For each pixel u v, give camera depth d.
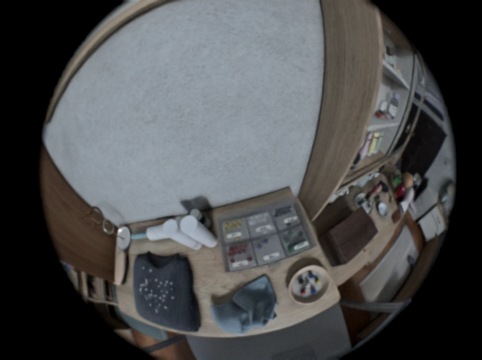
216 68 0.172
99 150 0.173
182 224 0.257
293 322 0.157
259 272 0.288
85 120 0.107
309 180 0.431
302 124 0.301
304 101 0.255
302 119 0.290
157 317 0.124
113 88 0.113
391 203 0.406
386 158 0.371
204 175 0.337
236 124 0.262
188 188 0.355
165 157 0.264
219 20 0.104
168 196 0.356
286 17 0.109
